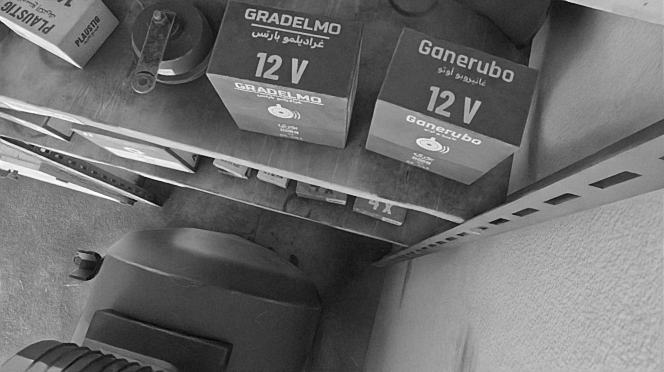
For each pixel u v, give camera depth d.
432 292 0.697
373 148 0.398
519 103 0.299
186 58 0.389
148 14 0.396
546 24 0.486
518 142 0.291
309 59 0.306
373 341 1.286
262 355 0.773
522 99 0.300
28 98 0.419
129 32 0.440
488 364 0.398
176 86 0.425
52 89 0.422
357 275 1.443
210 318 0.731
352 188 0.399
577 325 0.274
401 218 0.665
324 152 0.408
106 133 0.592
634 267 0.235
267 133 0.408
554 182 0.231
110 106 0.418
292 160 0.406
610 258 0.258
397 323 0.951
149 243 0.801
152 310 0.725
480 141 0.301
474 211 0.395
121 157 0.723
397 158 0.401
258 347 0.768
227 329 0.739
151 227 1.477
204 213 1.493
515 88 0.302
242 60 0.305
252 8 0.317
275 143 0.410
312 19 0.315
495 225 0.368
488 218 0.350
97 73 0.427
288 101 0.321
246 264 0.803
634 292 0.230
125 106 0.418
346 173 0.403
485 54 0.309
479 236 0.435
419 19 0.449
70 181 1.127
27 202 1.495
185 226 1.480
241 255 0.835
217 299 0.740
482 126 0.294
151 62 0.370
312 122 0.354
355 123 0.416
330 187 0.419
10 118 0.699
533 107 0.459
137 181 1.466
